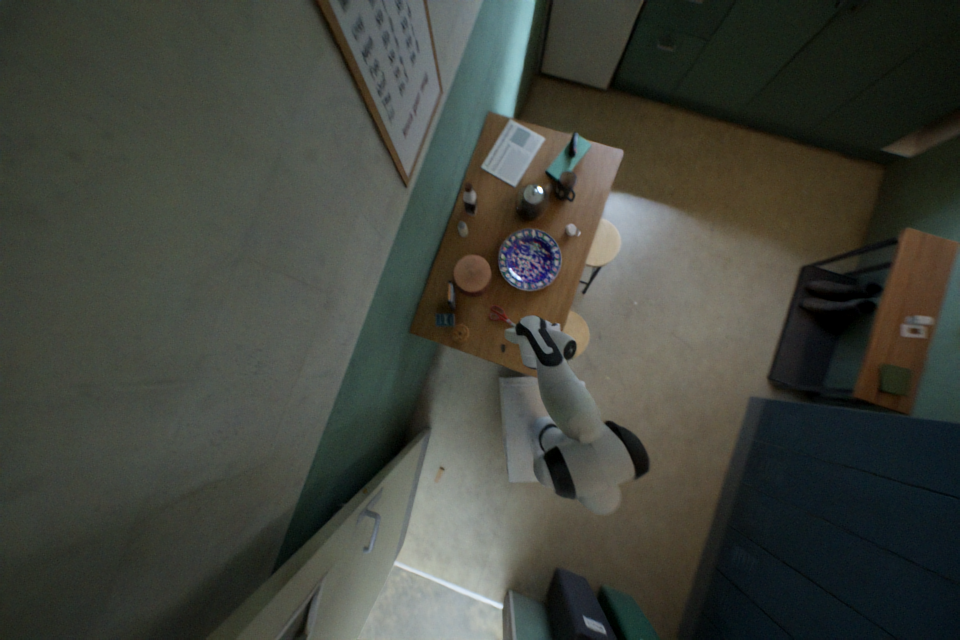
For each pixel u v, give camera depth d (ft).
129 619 1.431
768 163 6.400
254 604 1.678
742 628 4.777
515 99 5.748
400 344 4.000
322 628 2.658
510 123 4.145
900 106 5.127
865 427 4.138
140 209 0.965
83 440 1.025
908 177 5.812
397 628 6.208
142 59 0.859
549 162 4.106
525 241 3.986
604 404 6.269
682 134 6.529
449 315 3.981
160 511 1.397
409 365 4.802
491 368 6.431
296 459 2.417
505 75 4.526
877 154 6.135
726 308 6.263
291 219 1.561
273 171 1.371
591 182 4.060
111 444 1.110
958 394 4.285
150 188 0.972
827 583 3.974
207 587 1.896
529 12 4.637
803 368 6.009
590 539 6.122
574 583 5.726
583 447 1.737
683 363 6.239
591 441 1.742
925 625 3.122
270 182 1.375
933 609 3.108
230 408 1.592
